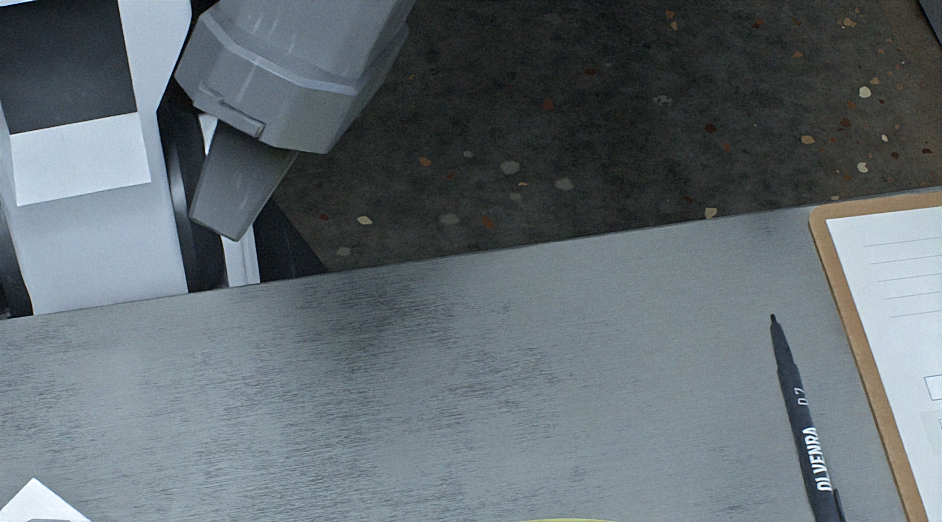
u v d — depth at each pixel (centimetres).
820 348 78.9
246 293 79.8
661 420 76.3
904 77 206.4
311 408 76.2
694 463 75.0
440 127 199.0
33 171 100.5
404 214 191.1
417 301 79.8
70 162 101.0
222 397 76.4
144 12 90.3
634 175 195.5
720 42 208.8
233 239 58.0
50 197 99.5
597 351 78.4
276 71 49.9
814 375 78.0
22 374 76.7
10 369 76.9
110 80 100.1
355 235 189.2
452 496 73.7
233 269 110.4
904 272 81.1
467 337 78.7
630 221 191.5
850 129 200.9
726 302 80.3
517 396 76.9
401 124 199.1
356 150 196.5
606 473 74.6
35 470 73.7
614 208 192.5
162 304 79.3
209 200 57.6
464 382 77.2
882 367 77.8
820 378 77.9
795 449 75.5
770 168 196.8
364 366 77.6
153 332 78.3
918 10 213.8
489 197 192.9
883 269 81.2
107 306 79.2
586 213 192.0
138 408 75.9
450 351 78.2
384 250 188.0
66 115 101.8
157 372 77.0
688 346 78.7
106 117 103.0
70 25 95.1
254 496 73.4
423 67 204.6
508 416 76.2
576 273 81.1
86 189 99.9
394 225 190.1
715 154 197.8
